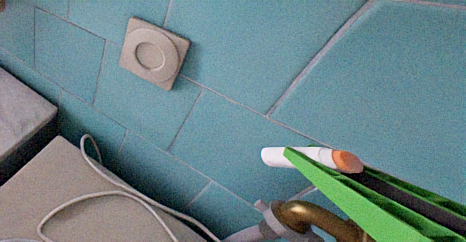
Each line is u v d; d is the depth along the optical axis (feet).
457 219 0.429
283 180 0.932
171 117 1.191
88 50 1.388
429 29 0.577
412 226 0.424
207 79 0.995
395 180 0.499
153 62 1.116
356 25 0.638
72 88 1.619
